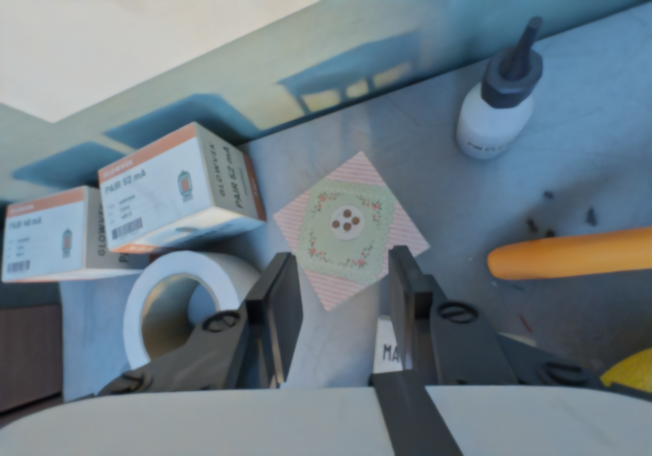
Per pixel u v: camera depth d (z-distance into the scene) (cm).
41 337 31.3
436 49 22.7
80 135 24.8
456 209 22.8
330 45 20.4
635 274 19.2
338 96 26.1
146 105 22.8
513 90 15.2
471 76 23.8
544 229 21.0
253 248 27.6
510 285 21.2
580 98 21.3
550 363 5.6
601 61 21.3
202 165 21.1
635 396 5.3
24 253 25.4
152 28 16.6
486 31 21.8
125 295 31.3
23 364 29.5
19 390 28.8
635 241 13.7
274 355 8.4
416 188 23.9
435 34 21.2
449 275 22.4
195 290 28.9
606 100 20.9
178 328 27.4
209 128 27.2
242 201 24.4
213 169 21.9
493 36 22.5
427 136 24.2
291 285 10.4
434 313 6.9
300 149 27.4
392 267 10.0
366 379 23.2
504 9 20.2
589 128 21.0
